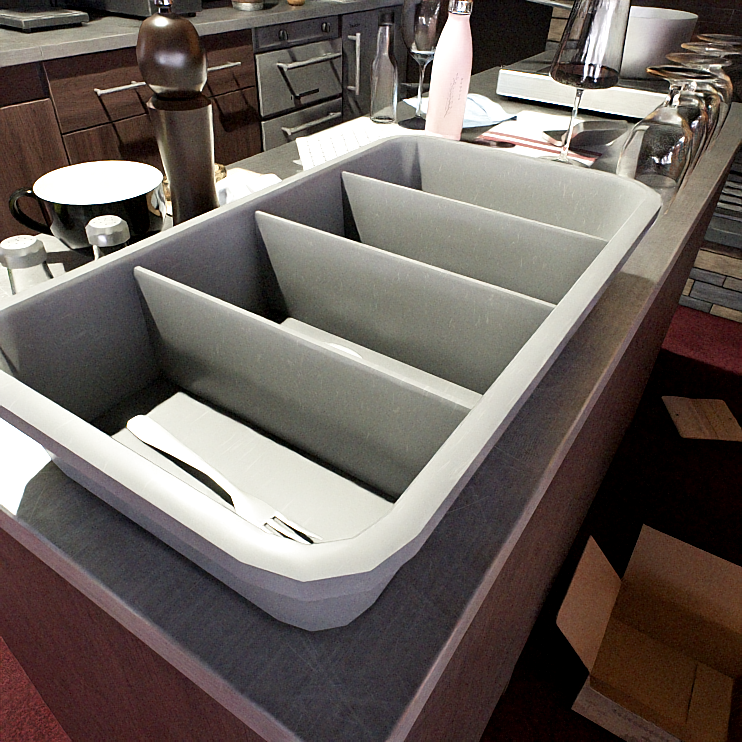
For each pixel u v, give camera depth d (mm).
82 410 415
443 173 664
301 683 287
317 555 227
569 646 1244
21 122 1573
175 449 393
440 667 313
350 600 278
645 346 1003
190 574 332
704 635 1179
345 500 372
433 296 442
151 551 343
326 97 2595
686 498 1574
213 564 307
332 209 593
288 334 363
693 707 1146
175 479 255
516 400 308
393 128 1033
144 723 521
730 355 2106
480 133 1028
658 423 1808
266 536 233
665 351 2114
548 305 397
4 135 1550
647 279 624
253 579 232
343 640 305
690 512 1537
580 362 503
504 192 635
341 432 375
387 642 305
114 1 1922
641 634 1261
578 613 1097
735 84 2184
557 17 2188
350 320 499
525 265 526
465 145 641
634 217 498
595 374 490
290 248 500
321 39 2440
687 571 1193
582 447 676
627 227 481
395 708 280
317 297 508
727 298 2261
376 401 345
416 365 482
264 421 415
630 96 1086
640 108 1087
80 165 630
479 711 787
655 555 1219
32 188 590
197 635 305
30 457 399
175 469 389
